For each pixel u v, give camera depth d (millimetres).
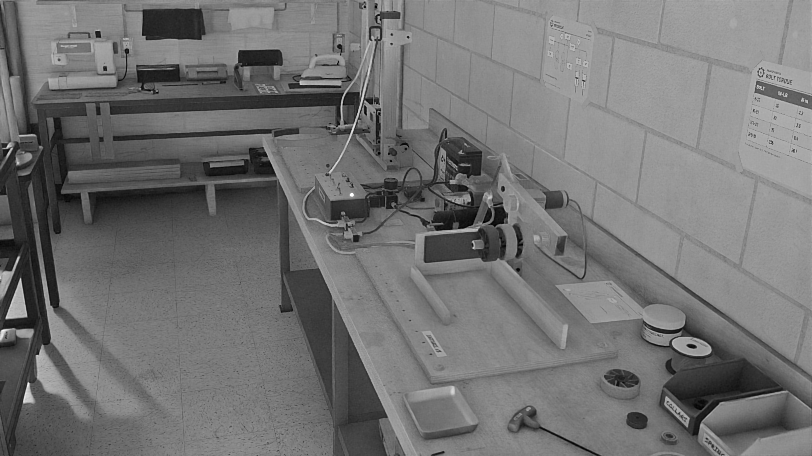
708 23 1650
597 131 2128
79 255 4017
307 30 4864
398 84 3951
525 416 1419
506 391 1527
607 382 1521
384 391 1520
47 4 4165
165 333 3294
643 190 1938
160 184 4443
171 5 4582
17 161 2969
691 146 1744
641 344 1714
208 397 2864
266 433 2674
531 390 1532
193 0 4374
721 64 1624
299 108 5027
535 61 2455
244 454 2564
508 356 1614
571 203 2303
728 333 1630
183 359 3104
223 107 4298
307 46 4899
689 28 1713
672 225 1836
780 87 1462
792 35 1425
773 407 1415
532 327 1734
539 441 1380
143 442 2603
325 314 3075
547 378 1575
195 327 3350
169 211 4656
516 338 1686
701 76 1688
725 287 1666
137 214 4594
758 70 1516
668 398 1466
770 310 1539
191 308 3512
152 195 4913
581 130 2212
